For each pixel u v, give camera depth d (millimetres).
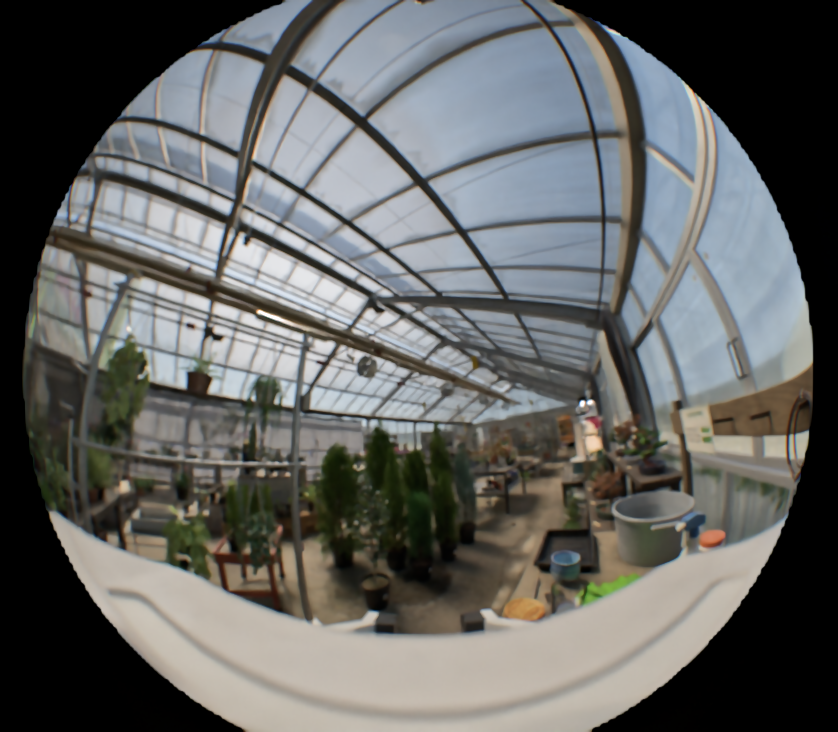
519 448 5613
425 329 6194
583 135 522
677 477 495
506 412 13642
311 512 2569
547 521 2288
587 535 615
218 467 3312
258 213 2037
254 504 1132
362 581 1201
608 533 578
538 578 452
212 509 1849
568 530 674
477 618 59
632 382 1282
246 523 804
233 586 961
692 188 249
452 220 1521
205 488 3041
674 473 533
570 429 13069
